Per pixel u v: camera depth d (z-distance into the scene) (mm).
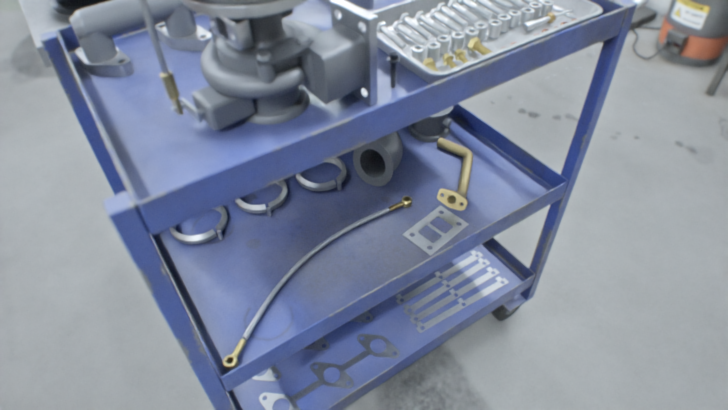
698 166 1842
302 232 978
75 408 1256
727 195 1734
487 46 754
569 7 816
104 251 1616
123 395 1280
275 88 578
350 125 575
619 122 2034
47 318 1443
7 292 1509
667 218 1665
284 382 1085
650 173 1819
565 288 1481
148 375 1318
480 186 1058
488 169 1095
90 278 1542
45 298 1492
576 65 2343
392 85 679
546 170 1045
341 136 578
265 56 553
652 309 1423
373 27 583
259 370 776
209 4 506
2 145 2019
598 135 1978
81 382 1305
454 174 1086
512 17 778
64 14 873
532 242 1605
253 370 766
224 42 601
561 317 1413
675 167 1840
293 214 1013
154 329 1414
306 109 653
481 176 1080
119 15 690
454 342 1366
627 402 1239
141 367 1334
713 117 2051
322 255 937
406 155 1135
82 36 681
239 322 841
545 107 2116
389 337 1154
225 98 594
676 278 1495
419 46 714
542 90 2204
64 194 1806
